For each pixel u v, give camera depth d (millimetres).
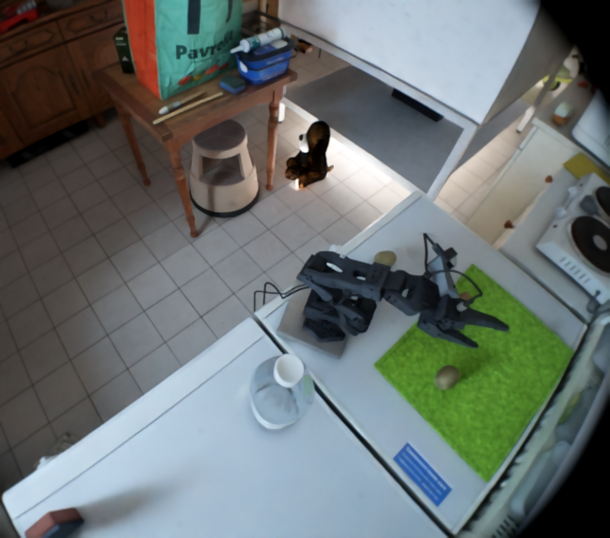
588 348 642
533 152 1224
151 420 613
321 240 1881
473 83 1245
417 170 1860
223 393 641
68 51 1893
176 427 607
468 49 1182
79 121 2267
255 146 2316
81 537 501
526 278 778
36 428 1339
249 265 1791
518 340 687
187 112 1297
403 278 495
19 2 1704
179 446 589
